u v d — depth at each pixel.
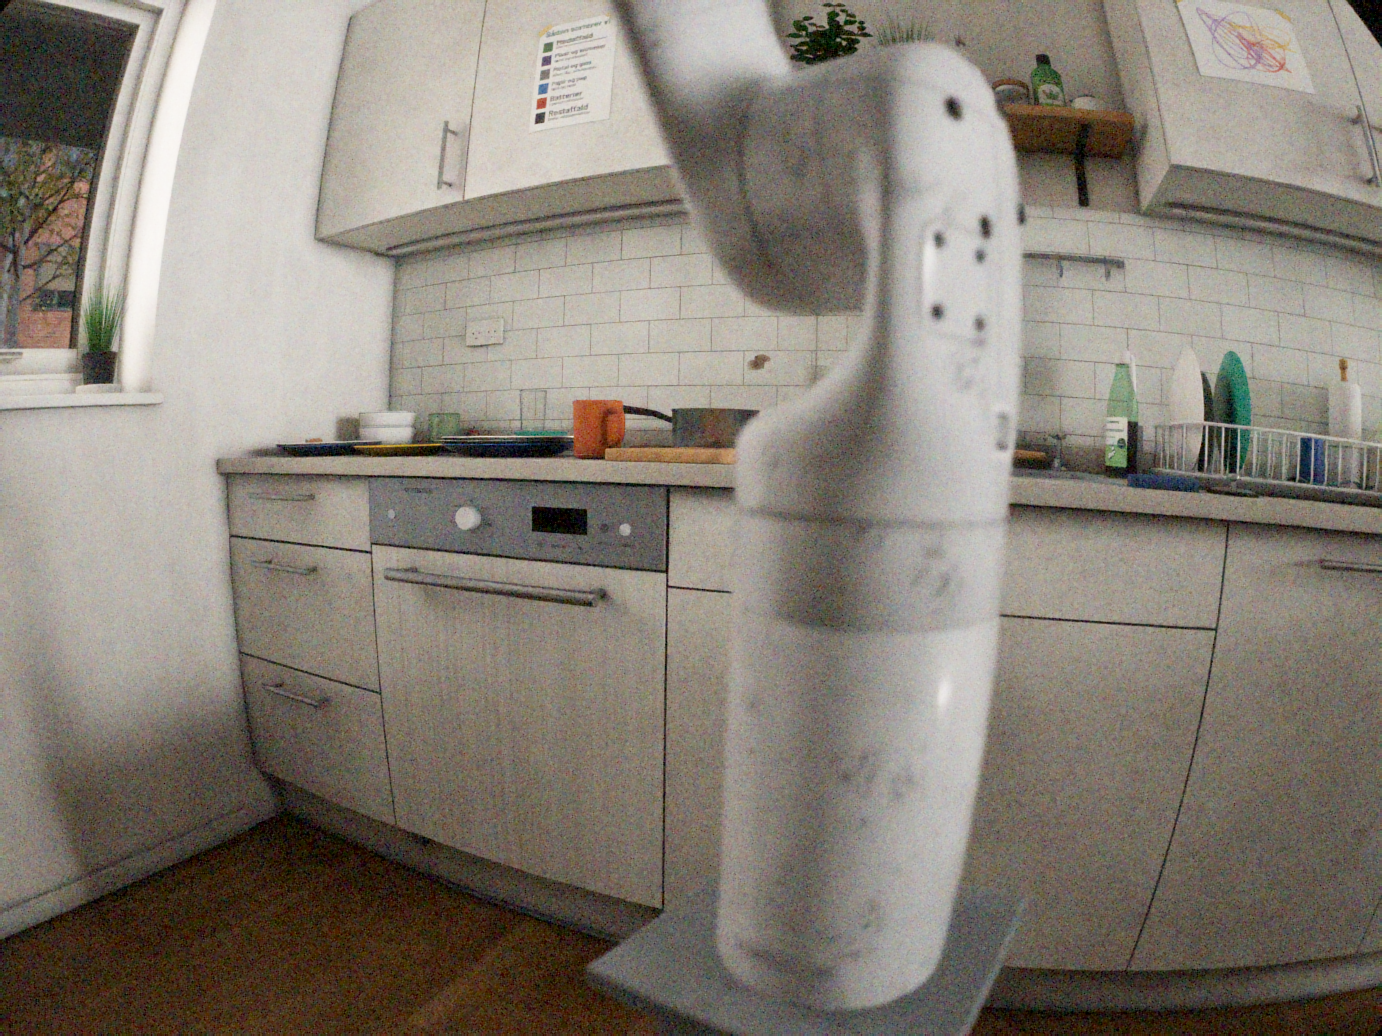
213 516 1.520
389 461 1.293
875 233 0.193
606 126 1.365
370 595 1.387
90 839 1.156
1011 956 0.990
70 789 1.126
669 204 1.561
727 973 0.257
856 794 0.221
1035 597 0.942
